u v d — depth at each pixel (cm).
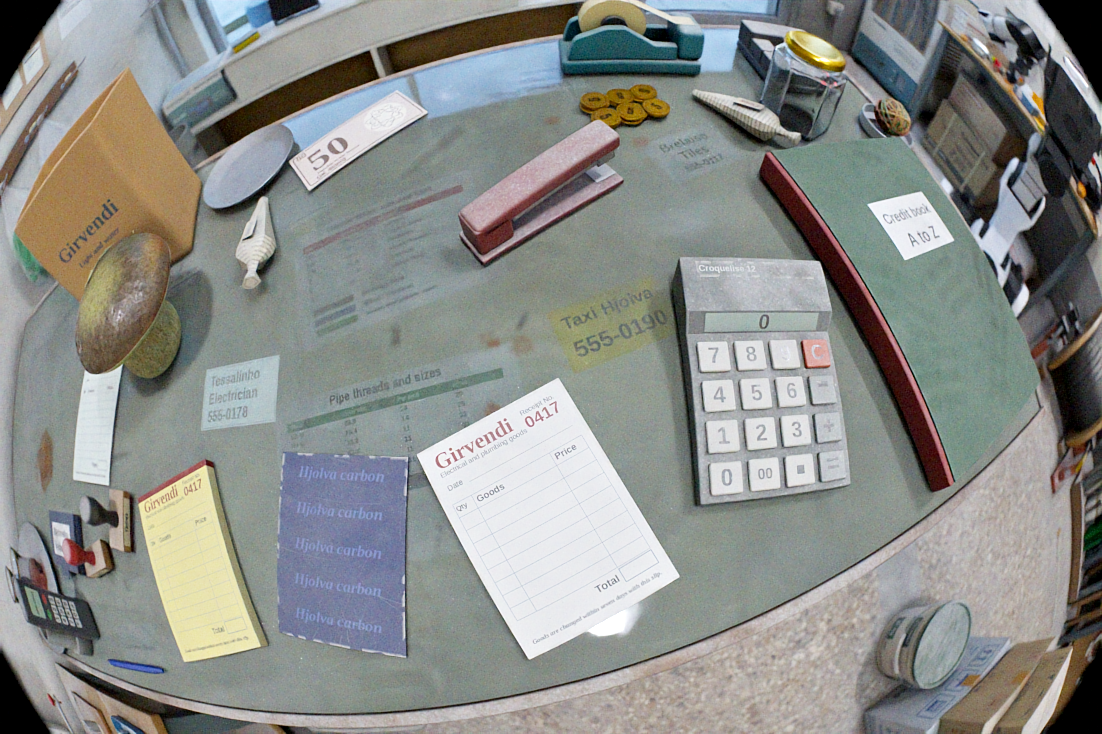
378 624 28.0
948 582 96.2
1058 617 70.1
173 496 30.4
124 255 26.7
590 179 39.0
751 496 29.1
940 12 93.5
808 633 98.2
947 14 90.2
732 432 29.9
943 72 132.3
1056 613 72.1
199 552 28.8
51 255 26.2
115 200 28.8
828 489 29.0
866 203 35.0
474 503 30.8
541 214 37.9
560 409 32.7
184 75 105.4
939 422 27.8
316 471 31.9
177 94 98.1
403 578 29.1
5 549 22.2
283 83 115.2
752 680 95.3
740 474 29.1
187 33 96.1
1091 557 64.4
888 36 144.0
